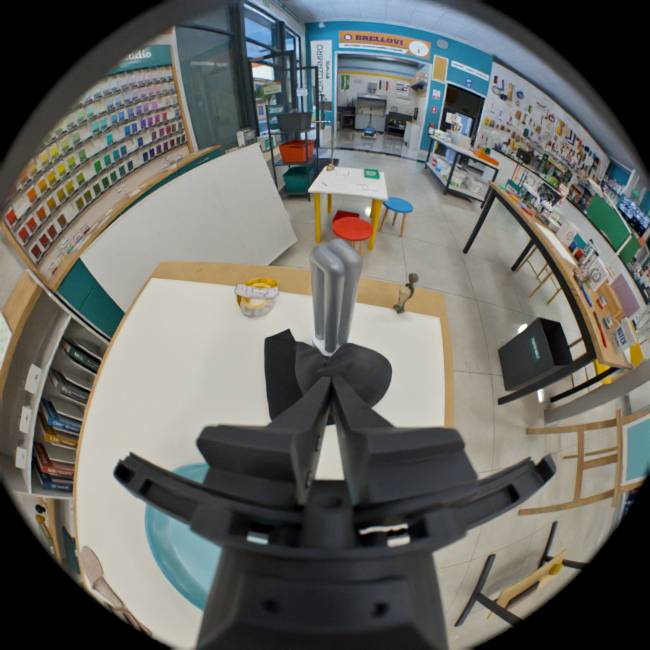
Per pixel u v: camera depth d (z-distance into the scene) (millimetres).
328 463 175
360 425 67
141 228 625
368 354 154
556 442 632
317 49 2014
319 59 2322
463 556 405
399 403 206
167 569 61
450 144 1952
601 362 236
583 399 469
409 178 2615
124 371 218
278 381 212
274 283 280
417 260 1493
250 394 214
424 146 4149
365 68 3919
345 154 3336
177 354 237
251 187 1007
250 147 877
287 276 306
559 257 500
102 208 755
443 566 398
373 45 1698
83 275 594
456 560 401
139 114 574
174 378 219
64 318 527
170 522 113
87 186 536
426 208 2021
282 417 72
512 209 835
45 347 421
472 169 4108
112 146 550
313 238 1626
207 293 292
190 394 210
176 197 704
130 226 577
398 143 4859
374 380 154
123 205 730
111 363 223
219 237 976
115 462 142
